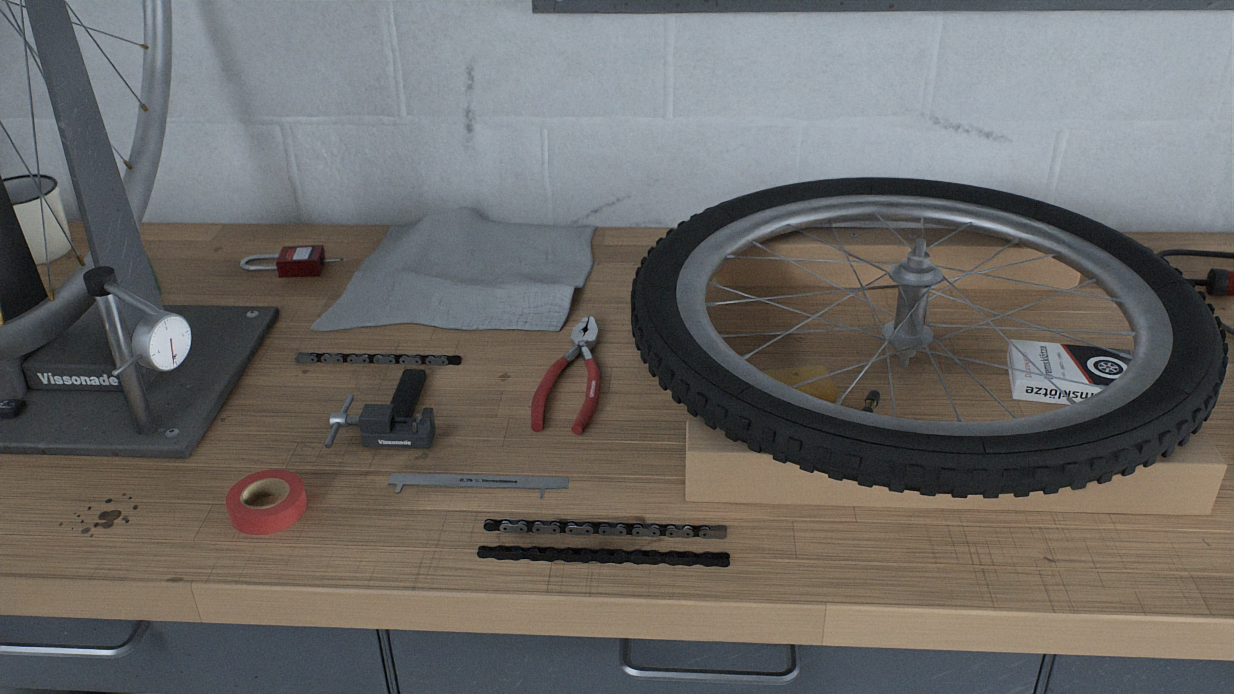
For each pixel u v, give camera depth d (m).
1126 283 0.979
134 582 0.808
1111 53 1.159
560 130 1.251
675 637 0.796
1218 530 0.825
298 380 1.029
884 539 0.826
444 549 0.829
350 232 1.293
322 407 0.991
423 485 0.892
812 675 0.864
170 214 1.345
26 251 0.998
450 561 0.818
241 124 1.275
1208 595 0.769
